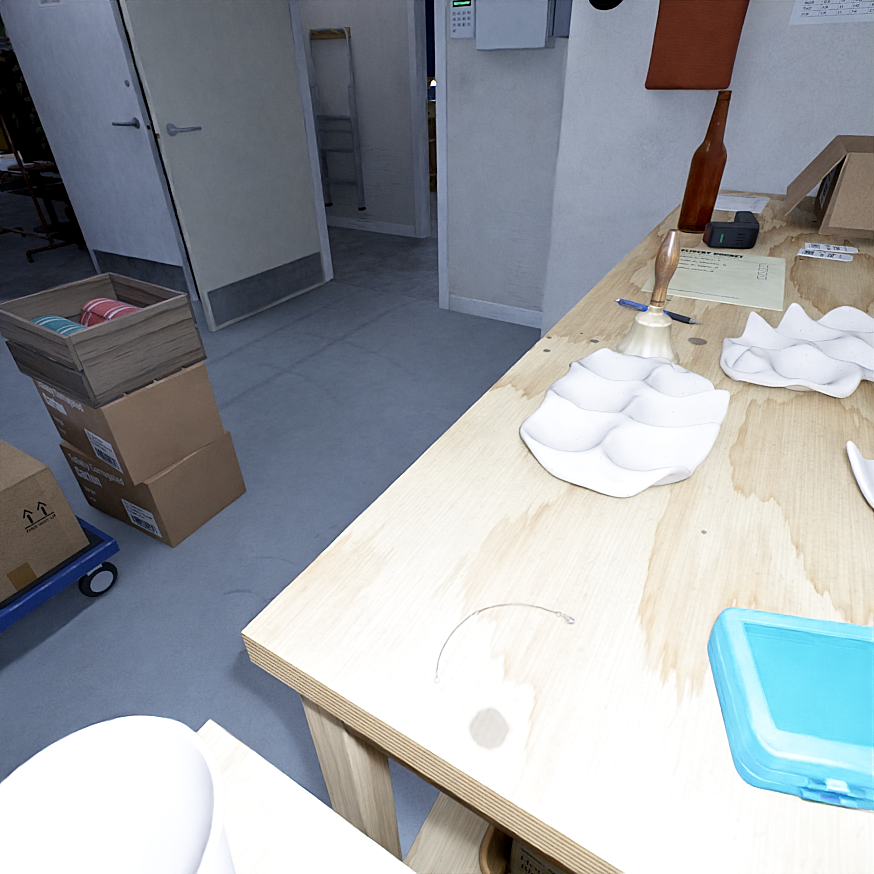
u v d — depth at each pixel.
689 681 0.333
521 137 2.574
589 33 1.740
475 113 2.629
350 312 3.252
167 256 3.335
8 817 0.178
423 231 4.618
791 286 0.911
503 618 0.373
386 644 0.358
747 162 1.692
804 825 0.269
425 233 4.653
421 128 4.200
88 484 1.744
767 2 1.495
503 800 0.284
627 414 0.528
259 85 2.838
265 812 0.278
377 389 2.464
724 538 0.432
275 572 1.574
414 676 0.339
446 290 3.198
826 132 1.563
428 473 0.508
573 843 0.267
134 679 1.304
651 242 1.150
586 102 1.839
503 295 3.035
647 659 0.346
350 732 0.419
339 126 4.537
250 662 1.336
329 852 0.263
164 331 1.466
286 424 2.233
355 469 1.973
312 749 1.162
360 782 0.465
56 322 1.475
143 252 3.431
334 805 0.525
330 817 0.276
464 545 0.431
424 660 0.348
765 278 0.943
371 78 4.188
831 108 1.533
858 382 0.578
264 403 2.378
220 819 0.168
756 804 0.277
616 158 1.875
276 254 3.250
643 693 0.327
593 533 0.439
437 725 0.313
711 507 0.462
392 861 0.260
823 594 0.385
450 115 2.696
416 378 2.545
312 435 2.163
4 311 1.413
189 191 2.675
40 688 1.289
